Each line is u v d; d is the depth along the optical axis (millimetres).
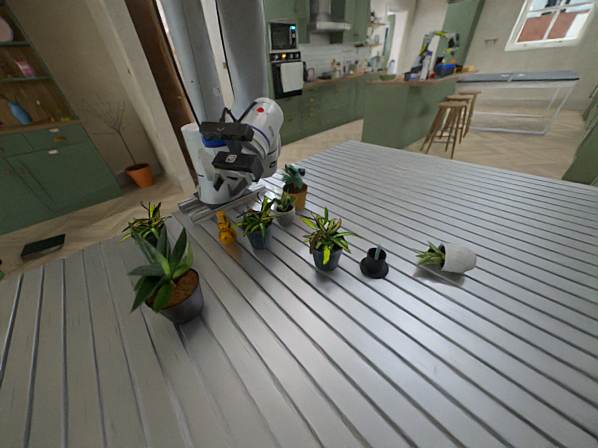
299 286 588
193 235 806
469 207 826
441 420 357
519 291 531
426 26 5628
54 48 2222
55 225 2306
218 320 525
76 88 2426
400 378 406
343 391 396
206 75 528
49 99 2311
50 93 2299
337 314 516
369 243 704
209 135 484
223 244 752
